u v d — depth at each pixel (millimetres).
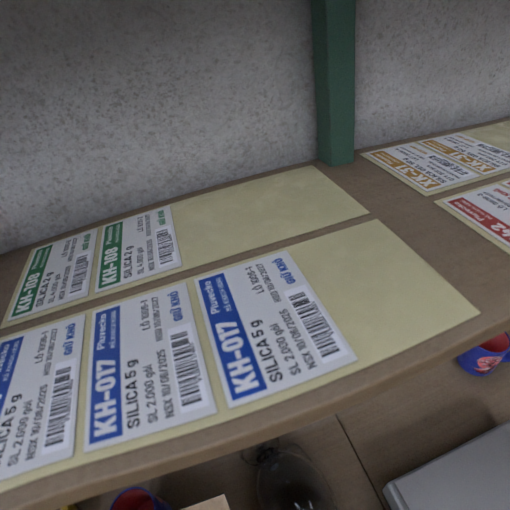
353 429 644
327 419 671
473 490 441
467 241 216
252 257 237
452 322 166
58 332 203
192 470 625
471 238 217
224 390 157
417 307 179
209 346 181
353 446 617
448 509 429
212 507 316
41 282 250
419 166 307
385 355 159
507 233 212
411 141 364
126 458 137
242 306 199
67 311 221
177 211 305
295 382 155
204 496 582
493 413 610
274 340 176
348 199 278
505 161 295
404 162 317
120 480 136
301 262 224
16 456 141
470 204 246
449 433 598
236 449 148
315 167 337
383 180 298
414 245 221
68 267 260
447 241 219
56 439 145
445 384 679
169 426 145
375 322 176
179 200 324
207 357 175
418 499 444
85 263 261
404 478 469
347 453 608
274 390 153
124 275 240
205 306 203
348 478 571
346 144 322
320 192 293
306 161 352
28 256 291
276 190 307
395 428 628
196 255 247
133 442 142
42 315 221
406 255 213
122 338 192
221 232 266
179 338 187
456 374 691
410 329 168
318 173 323
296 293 201
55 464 137
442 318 170
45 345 195
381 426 637
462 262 201
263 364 166
